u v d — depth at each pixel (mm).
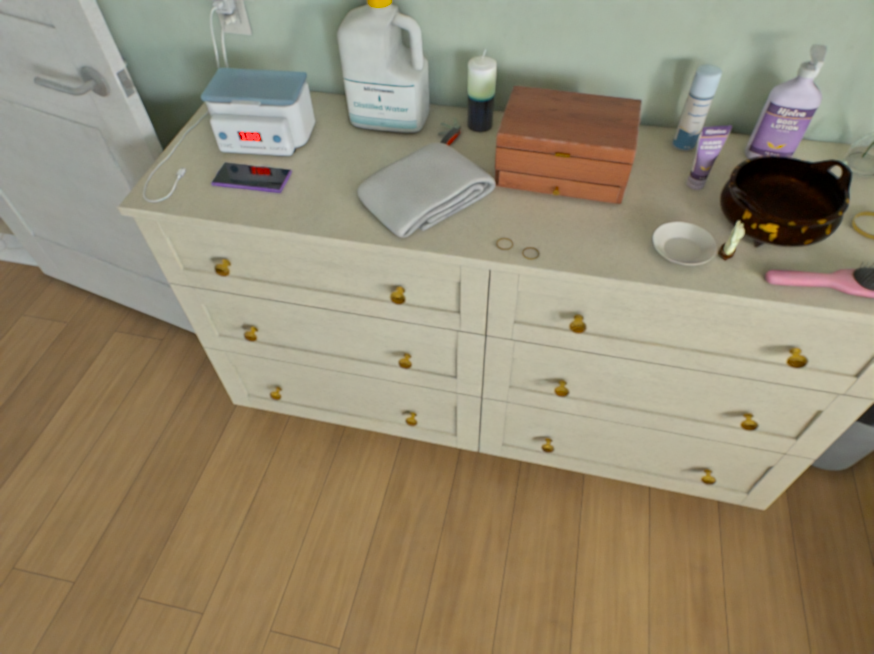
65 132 1545
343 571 1607
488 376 1405
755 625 1504
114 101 1361
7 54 1408
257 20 1377
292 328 1453
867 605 1528
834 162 1086
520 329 1249
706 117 1311
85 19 1212
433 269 1171
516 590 1565
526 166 1165
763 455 1393
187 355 2066
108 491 1768
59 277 2275
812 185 1139
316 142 1347
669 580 1572
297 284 1318
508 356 1328
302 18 1349
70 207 1832
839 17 1120
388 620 1530
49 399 1972
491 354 1337
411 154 1226
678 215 1165
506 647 1485
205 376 2009
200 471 1798
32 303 2234
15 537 1695
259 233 1188
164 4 1402
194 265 1351
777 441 1340
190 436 1871
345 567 1613
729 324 1114
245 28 1393
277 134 1266
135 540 1677
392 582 1586
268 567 1619
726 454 1424
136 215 1233
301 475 1779
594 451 1567
